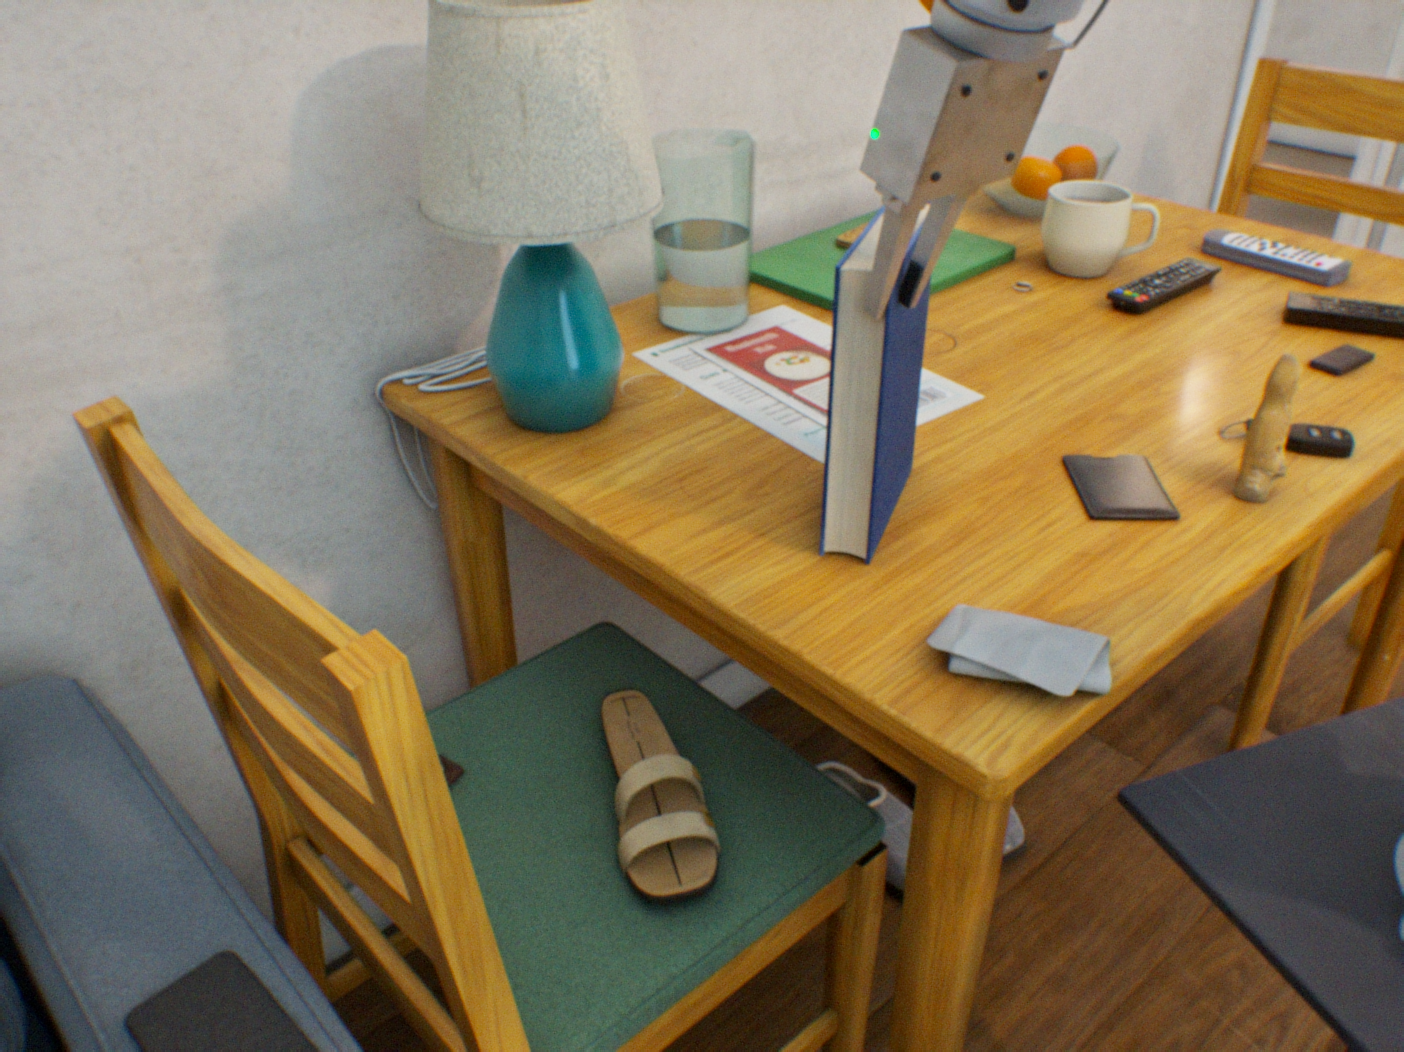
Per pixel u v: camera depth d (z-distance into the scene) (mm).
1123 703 1885
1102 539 943
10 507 1021
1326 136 4413
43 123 922
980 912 884
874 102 1554
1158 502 977
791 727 1847
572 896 991
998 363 1218
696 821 1006
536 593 1495
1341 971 685
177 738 1226
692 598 903
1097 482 1005
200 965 773
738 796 1082
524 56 893
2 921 985
